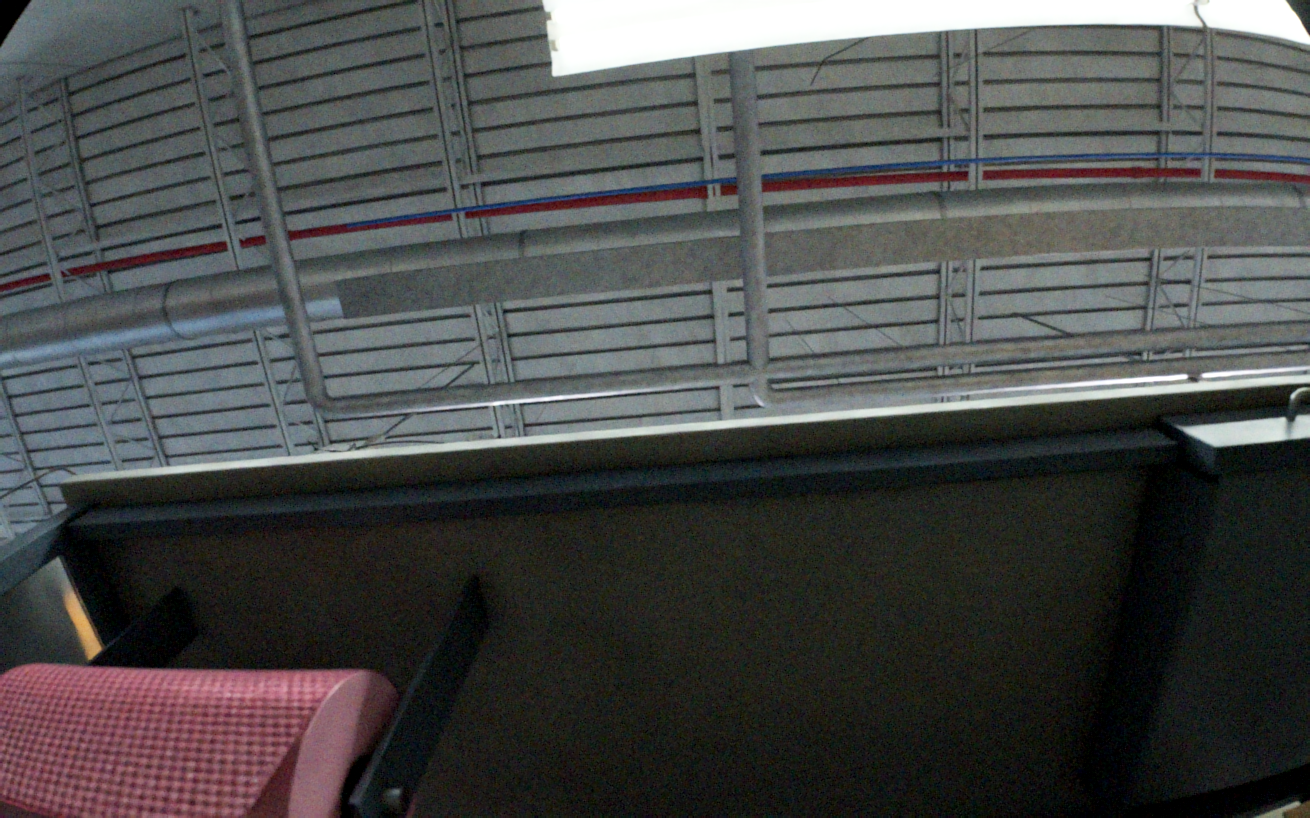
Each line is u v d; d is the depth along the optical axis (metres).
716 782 0.928
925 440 0.733
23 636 0.791
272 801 0.448
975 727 0.877
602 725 0.897
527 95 4.852
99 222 5.234
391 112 4.886
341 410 3.031
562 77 4.766
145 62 4.756
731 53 2.465
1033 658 0.833
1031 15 2.133
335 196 4.642
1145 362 2.822
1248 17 2.058
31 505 6.324
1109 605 0.801
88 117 4.910
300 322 2.904
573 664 0.861
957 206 3.567
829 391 2.917
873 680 0.853
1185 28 4.378
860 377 5.485
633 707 0.883
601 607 0.828
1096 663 0.834
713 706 0.877
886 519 0.769
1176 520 0.686
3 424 5.983
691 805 0.946
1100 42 4.476
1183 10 2.087
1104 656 0.829
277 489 0.788
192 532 0.749
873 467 0.688
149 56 4.739
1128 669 0.787
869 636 0.828
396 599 0.837
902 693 0.859
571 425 5.738
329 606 0.846
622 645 0.847
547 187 5.051
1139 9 2.105
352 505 0.732
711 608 0.822
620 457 0.754
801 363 2.878
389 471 0.773
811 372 2.884
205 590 0.849
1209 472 0.623
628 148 4.929
